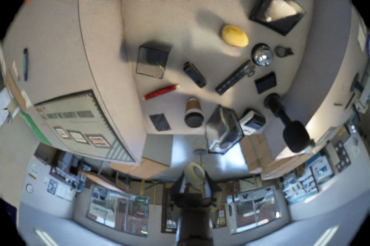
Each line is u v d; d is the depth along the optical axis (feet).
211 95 1.384
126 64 0.986
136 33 0.831
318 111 0.770
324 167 6.142
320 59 0.579
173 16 0.748
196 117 1.156
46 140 1.194
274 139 1.586
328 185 4.951
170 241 9.024
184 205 0.531
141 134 1.568
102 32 0.511
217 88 1.267
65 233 2.938
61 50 0.349
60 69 0.439
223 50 0.986
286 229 6.964
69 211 7.410
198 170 0.863
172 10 0.705
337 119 0.881
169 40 0.917
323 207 4.304
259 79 1.163
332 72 0.460
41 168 5.185
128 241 8.093
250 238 8.632
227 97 1.403
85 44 0.401
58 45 0.315
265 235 8.406
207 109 1.545
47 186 5.312
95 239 5.638
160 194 13.476
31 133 1.051
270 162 4.137
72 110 0.711
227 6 0.658
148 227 10.067
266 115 1.632
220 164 10.315
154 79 1.213
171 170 11.140
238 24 0.776
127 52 0.952
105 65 0.658
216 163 10.080
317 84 0.717
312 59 0.701
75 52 0.401
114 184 5.388
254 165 5.087
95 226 8.180
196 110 1.197
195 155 8.547
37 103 0.571
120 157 1.300
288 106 1.274
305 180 8.848
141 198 5.873
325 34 0.361
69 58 0.412
